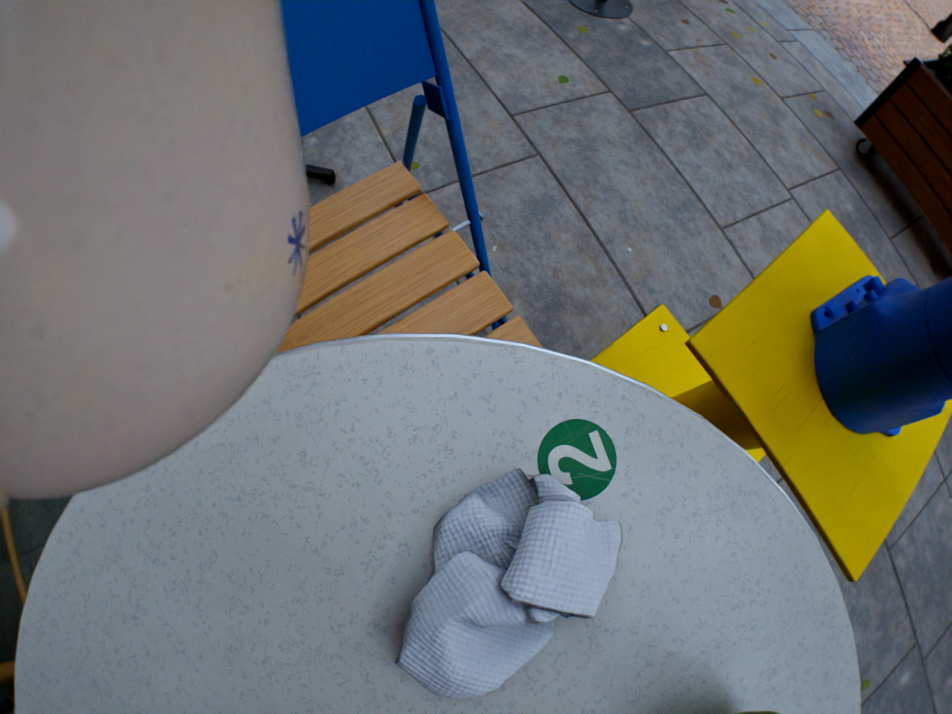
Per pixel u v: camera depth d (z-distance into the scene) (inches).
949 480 37.21
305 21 12.04
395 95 49.21
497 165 46.20
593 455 8.71
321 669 7.18
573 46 53.96
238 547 7.81
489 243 43.10
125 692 6.50
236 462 8.33
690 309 42.02
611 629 7.66
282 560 7.81
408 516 8.22
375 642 7.43
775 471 37.34
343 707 6.95
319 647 7.32
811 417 15.12
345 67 14.04
